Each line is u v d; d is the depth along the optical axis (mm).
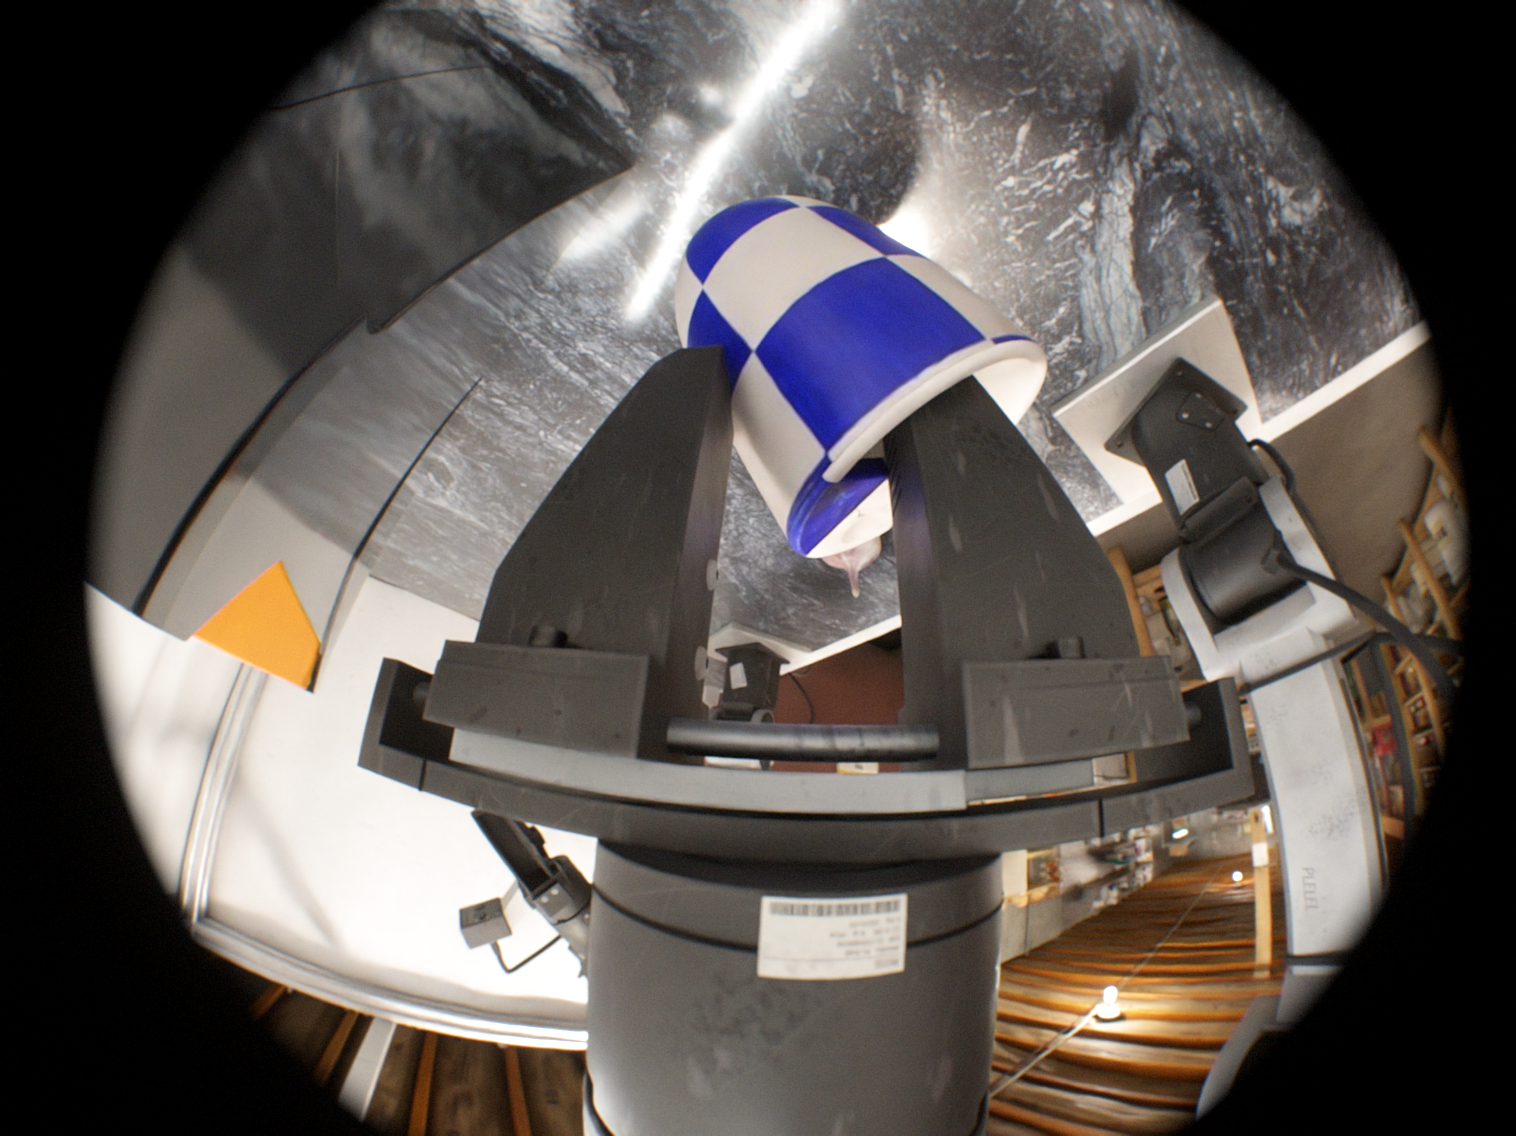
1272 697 137
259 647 95
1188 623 189
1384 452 791
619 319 249
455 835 604
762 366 91
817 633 626
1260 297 150
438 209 82
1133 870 3641
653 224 196
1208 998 1027
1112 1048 961
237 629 72
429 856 559
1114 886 3302
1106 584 60
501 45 101
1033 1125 639
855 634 623
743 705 618
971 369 72
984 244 185
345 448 90
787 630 627
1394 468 813
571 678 51
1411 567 1047
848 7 97
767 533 434
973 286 207
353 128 57
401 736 58
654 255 212
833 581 499
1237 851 4492
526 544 69
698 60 121
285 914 346
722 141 157
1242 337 176
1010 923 2497
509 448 359
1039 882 2647
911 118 138
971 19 91
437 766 51
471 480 403
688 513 69
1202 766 50
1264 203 106
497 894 590
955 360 72
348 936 398
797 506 94
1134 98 97
